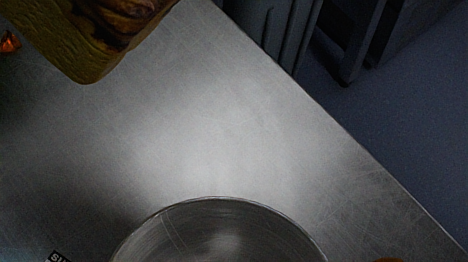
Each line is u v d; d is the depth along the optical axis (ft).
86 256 1.976
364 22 4.847
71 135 2.161
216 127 2.196
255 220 1.856
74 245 1.990
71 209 2.043
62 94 2.231
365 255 2.012
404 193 2.112
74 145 2.145
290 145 2.176
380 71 5.831
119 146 2.150
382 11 4.782
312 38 5.962
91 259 1.972
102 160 2.125
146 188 2.087
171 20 2.389
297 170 2.136
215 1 2.964
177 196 2.079
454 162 5.444
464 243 5.111
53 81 2.254
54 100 2.219
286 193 2.098
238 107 2.234
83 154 2.132
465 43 6.029
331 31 6.008
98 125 2.182
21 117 2.185
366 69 5.834
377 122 5.591
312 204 2.084
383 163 5.416
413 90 5.756
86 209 2.046
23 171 2.095
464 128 5.601
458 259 2.012
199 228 1.895
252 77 2.290
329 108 5.634
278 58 4.617
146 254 1.847
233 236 1.917
